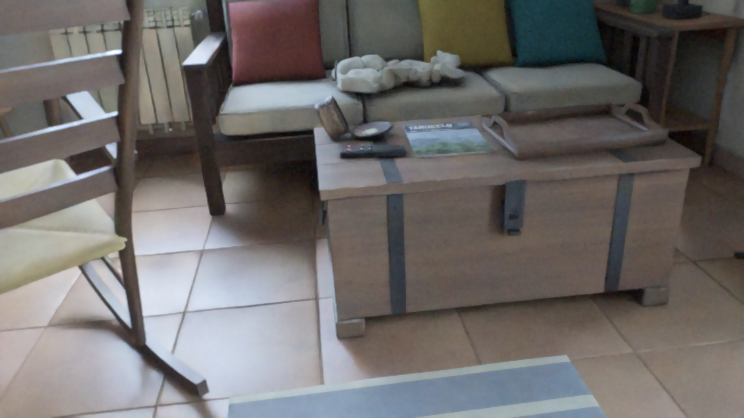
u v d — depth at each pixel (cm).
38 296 194.6
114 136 119.3
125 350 166.6
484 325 169.1
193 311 182.8
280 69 257.2
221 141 234.5
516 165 154.4
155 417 142.7
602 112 188.7
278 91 243.6
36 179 156.3
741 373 146.6
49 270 131.4
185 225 237.6
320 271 200.3
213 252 216.1
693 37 277.4
